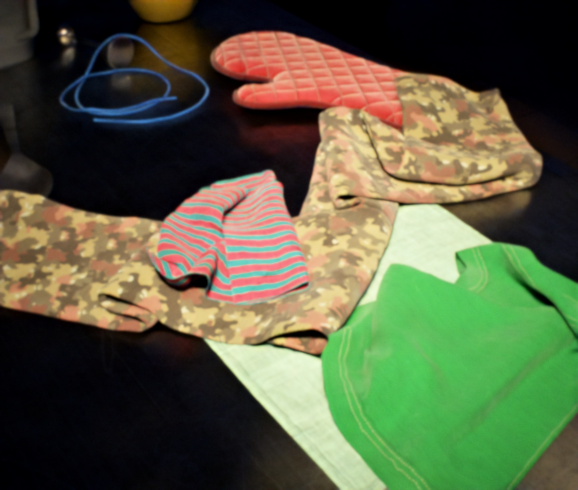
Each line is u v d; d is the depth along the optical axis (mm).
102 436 563
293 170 840
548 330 612
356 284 655
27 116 938
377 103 901
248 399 593
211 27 1145
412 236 748
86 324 655
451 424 545
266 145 880
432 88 922
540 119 2849
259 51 1010
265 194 765
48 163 853
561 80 3111
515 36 3452
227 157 860
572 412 576
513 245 699
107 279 693
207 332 640
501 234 754
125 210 783
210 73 1023
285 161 854
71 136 898
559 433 560
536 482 531
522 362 588
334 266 680
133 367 618
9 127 888
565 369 609
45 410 581
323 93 924
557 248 737
